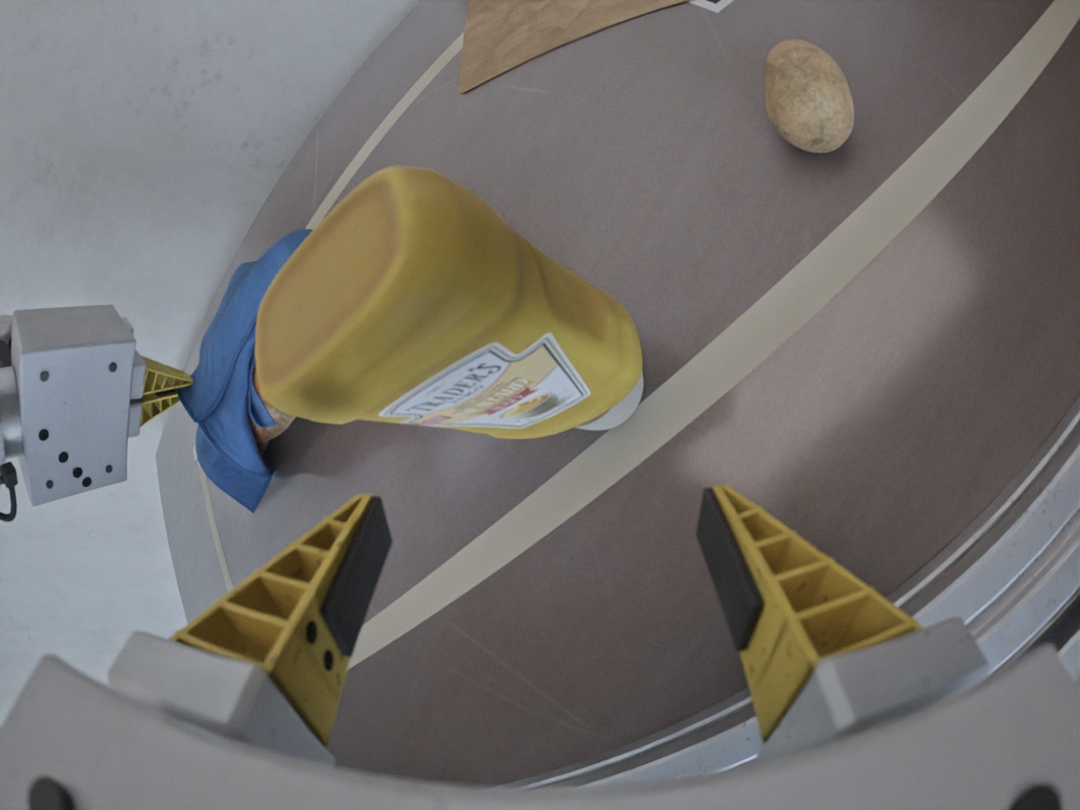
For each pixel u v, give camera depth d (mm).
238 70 392
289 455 361
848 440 160
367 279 87
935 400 141
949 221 138
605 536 210
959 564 108
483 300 93
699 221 201
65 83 234
